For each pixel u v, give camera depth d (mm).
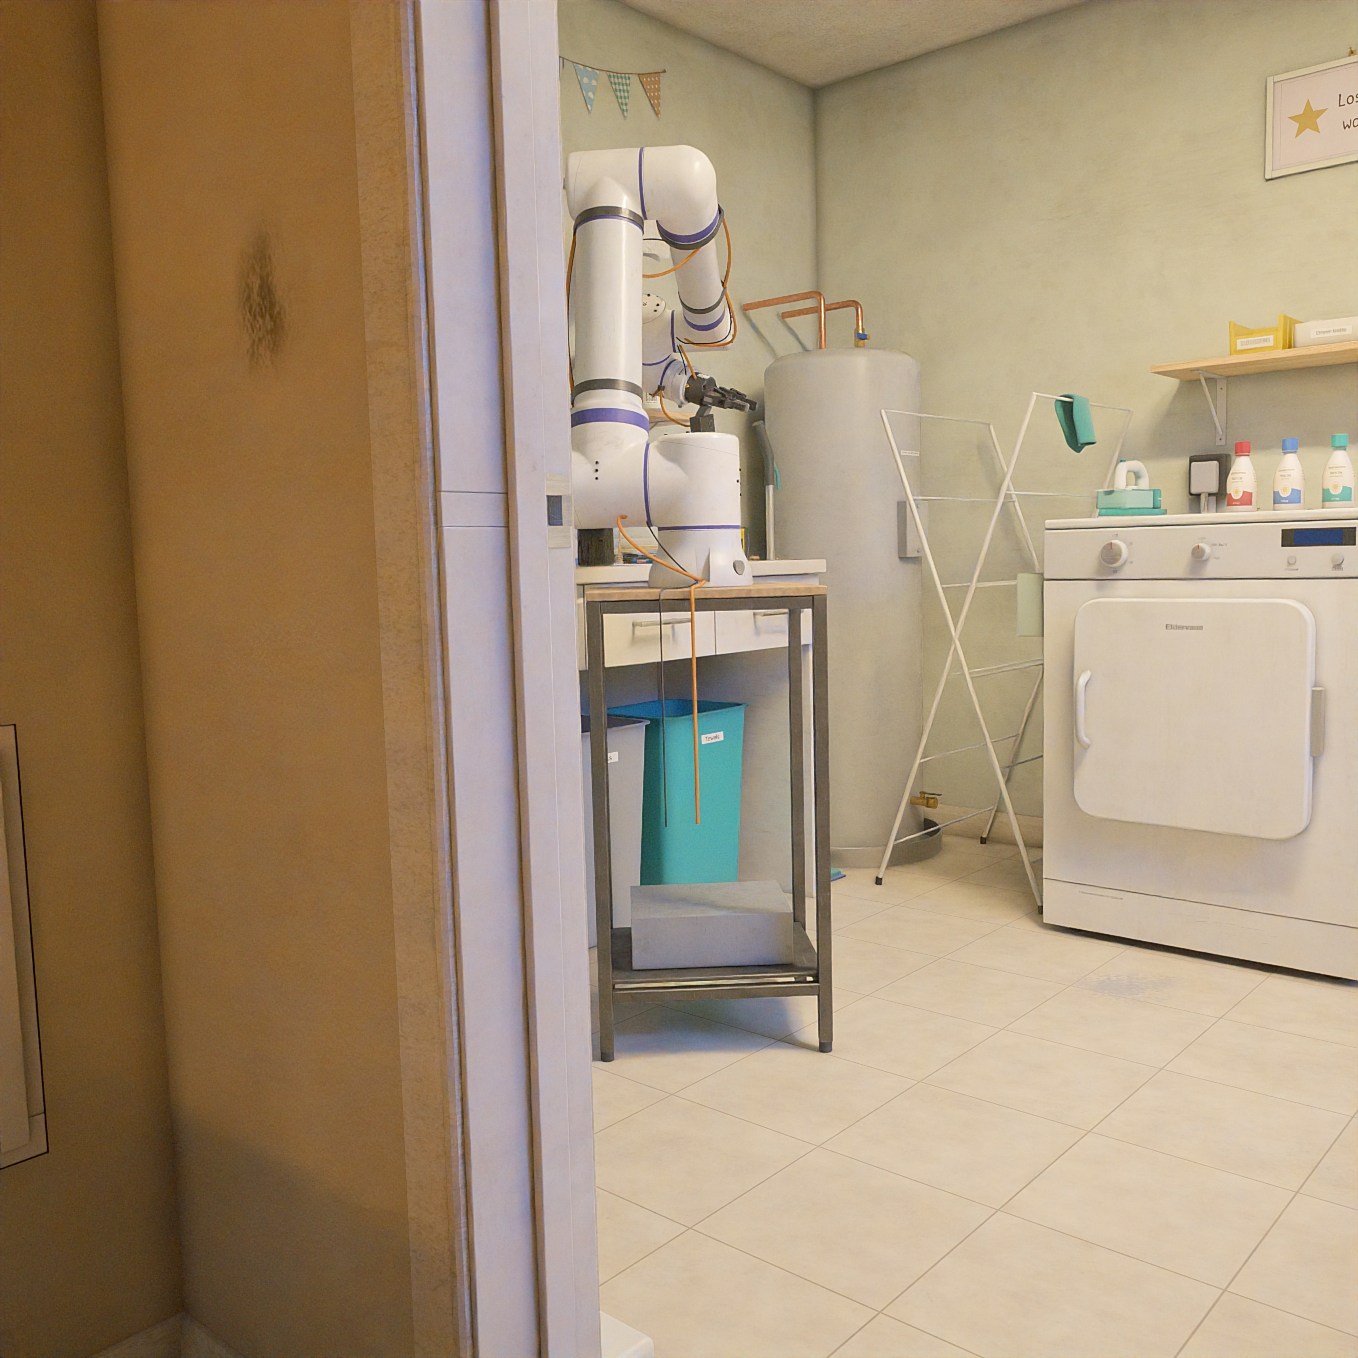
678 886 2547
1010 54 3688
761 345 3994
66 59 1244
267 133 1083
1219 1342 1447
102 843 1306
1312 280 3212
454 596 986
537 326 1024
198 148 1160
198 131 1157
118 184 1266
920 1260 1629
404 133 945
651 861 3199
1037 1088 2137
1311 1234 1667
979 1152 1916
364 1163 1128
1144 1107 2055
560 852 1085
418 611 988
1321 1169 1838
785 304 4078
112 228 1283
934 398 3953
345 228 1022
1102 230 3556
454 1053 1015
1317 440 3238
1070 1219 1719
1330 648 2537
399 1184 1094
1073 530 2868
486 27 984
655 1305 1546
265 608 1155
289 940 1179
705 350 3011
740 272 3898
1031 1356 1430
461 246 976
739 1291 1571
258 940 1217
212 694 1233
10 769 1235
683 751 3144
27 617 1241
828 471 3603
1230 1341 1448
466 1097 1020
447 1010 1010
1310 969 2620
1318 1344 1439
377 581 1008
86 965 1300
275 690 1156
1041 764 3824
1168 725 2720
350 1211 1151
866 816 3691
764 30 3663
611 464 2319
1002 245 3758
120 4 1231
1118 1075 2181
